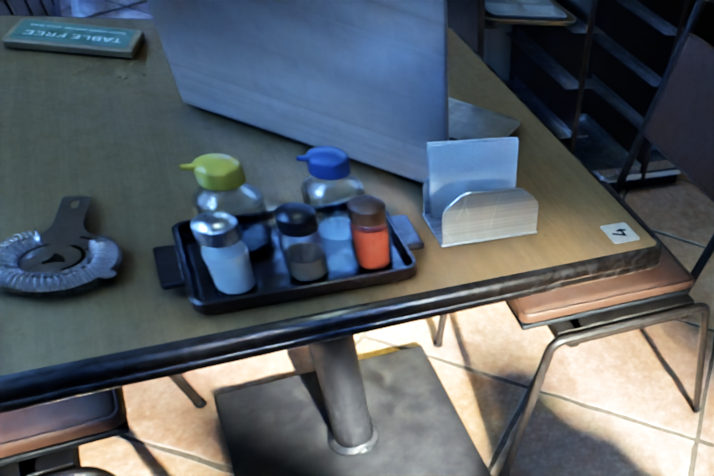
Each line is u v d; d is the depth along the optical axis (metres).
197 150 0.684
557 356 1.579
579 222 0.752
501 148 0.667
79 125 0.669
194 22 0.649
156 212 0.599
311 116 0.695
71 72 0.738
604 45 2.098
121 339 0.488
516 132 0.881
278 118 0.709
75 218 0.554
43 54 0.753
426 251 0.648
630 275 1.114
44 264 0.509
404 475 1.218
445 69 0.613
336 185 0.696
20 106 0.670
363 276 0.576
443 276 0.626
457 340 1.542
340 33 0.615
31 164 0.608
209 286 0.541
